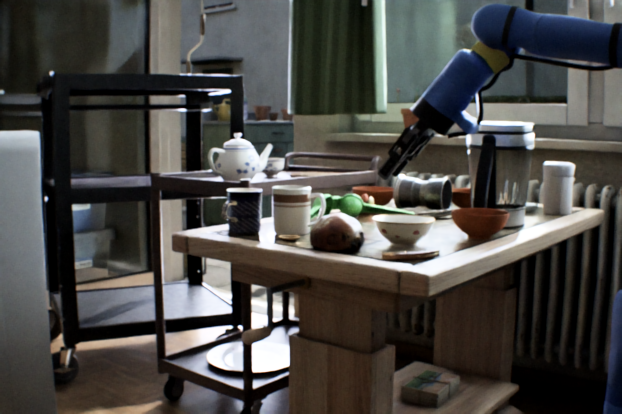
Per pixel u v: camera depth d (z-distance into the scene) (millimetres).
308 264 1207
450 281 1119
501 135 1468
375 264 1129
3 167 1406
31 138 1437
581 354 2024
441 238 1390
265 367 2123
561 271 2081
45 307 1480
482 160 1468
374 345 1356
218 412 2078
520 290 2126
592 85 2149
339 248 1237
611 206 1948
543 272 2089
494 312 1864
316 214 1617
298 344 1447
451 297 1947
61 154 2153
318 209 1622
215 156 5576
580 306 2001
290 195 1394
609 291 2081
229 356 2220
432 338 2521
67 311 2218
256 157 2052
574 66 1022
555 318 2080
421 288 1065
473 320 1908
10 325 1448
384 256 1162
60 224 2176
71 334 2232
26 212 1439
